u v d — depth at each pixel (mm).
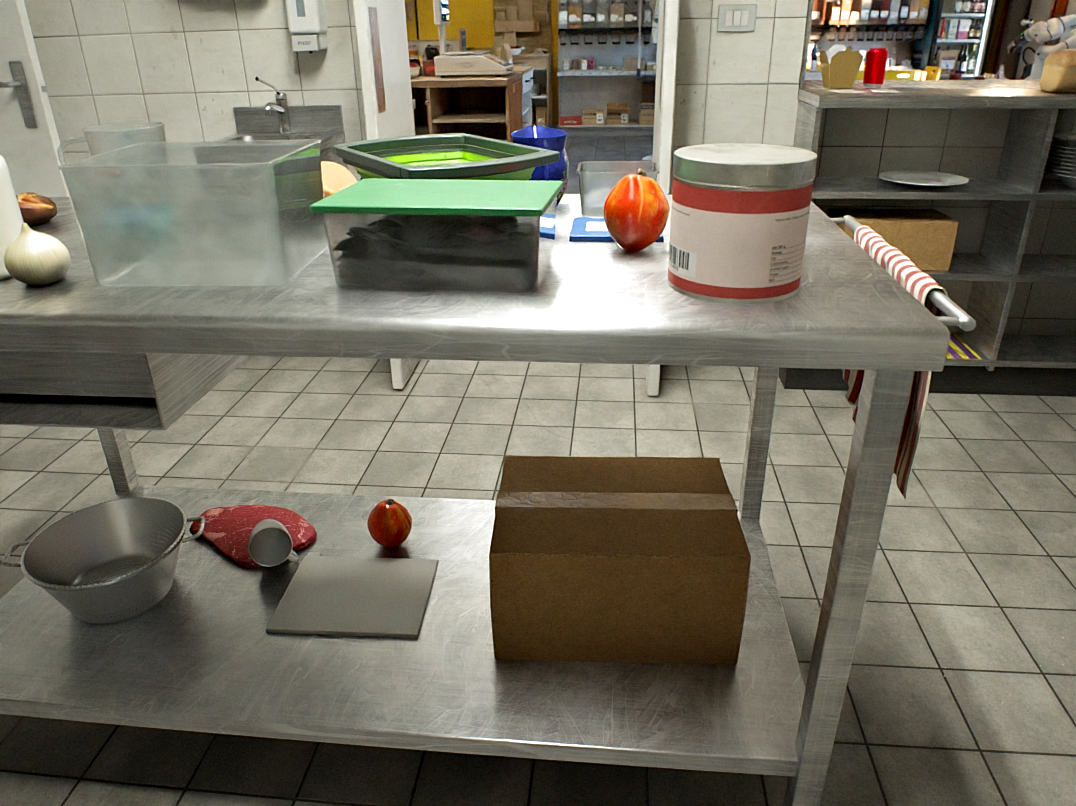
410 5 9128
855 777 1334
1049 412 2556
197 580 1488
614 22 8591
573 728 1158
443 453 2391
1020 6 8331
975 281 2734
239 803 1312
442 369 2977
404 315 849
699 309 848
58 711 1219
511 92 4552
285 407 2704
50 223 1315
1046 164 2565
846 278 940
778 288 860
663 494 1328
